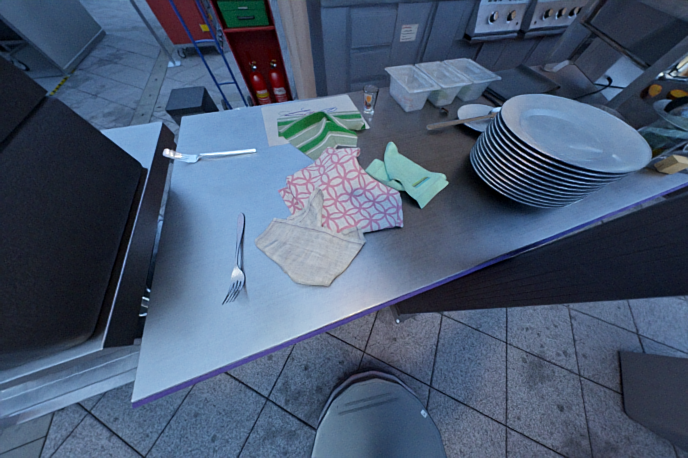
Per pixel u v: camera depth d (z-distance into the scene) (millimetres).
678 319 1091
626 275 193
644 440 828
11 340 178
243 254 300
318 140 451
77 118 291
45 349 203
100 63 2597
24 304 190
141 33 3240
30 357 207
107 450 767
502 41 1861
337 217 310
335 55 1495
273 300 266
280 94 1833
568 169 289
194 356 230
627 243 186
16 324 182
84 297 237
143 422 811
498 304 363
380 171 404
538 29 1752
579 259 226
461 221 345
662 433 796
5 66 230
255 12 1329
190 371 223
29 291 196
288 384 891
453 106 559
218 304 261
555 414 863
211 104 1750
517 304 324
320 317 257
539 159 298
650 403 814
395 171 381
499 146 335
